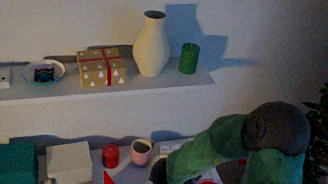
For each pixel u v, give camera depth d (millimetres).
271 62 1228
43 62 912
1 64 909
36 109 1054
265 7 1048
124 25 947
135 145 1205
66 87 865
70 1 851
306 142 413
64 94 839
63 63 962
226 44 1106
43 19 861
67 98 843
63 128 1145
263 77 1271
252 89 1299
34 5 827
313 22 1153
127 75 948
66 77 904
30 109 1047
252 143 428
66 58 963
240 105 1343
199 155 564
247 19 1060
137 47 888
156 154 1253
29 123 1084
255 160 417
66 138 1182
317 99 1486
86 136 1204
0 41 862
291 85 1357
